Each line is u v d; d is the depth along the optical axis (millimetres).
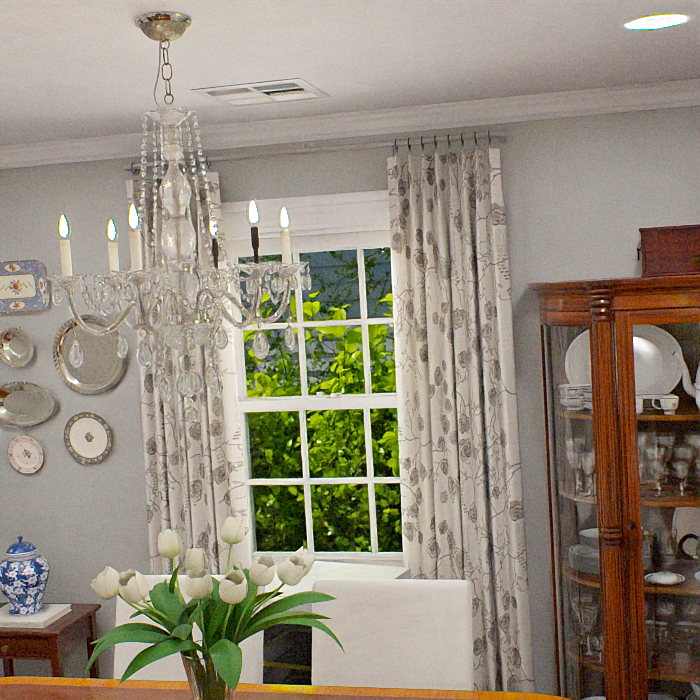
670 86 3636
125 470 4282
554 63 3184
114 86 3134
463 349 3805
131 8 2284
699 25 2783
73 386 4283
